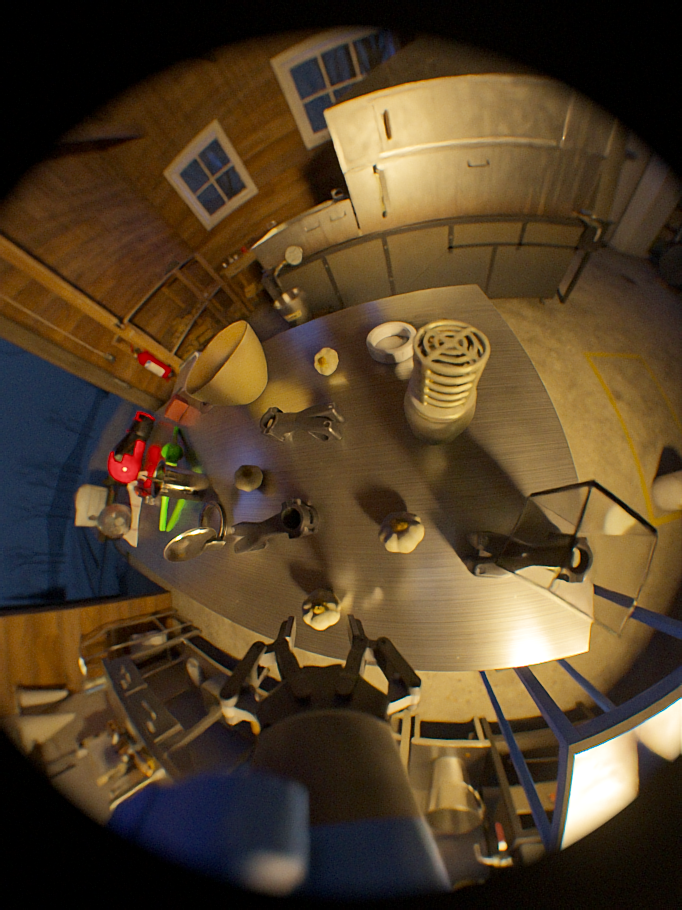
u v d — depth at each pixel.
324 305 1.328
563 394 0.832
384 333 0.294
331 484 0.256
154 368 1.293
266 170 0.915
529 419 0.190
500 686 0.536
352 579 0.212
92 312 0.646
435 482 0.213
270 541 0.263
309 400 0.313
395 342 0.291
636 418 0.578
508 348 0.222
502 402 0.208
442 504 0.204
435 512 0.204
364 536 0.223
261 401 0.359
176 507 0.380
